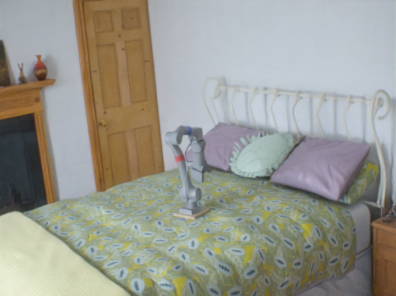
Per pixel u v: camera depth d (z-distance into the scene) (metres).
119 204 3.362
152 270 2.501
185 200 3.046
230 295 2.553
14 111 4.389
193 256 2.624
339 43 3.507
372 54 3.329
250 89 4.073
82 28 4.706
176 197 3.393
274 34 3.936
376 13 3.242
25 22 4.395
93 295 2.286
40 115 4.542
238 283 2.587
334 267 3.027
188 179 2.993
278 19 3.875
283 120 4.048
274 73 4.019
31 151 4.556
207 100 4.699
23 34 4.399
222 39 4.386
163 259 2.596
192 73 4.784
